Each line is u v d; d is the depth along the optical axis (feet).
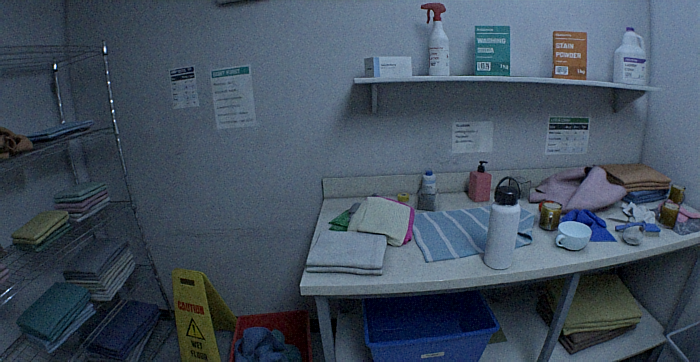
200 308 4.680
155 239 5.454
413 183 4.898
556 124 4.581
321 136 4.764
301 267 5.511
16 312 2.991
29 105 3.575
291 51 4.373
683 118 3.534
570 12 3.997
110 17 4.149
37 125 3.782
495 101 4.516
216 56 4.398
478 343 3.815
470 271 2.914
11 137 2.668
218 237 5.374
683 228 2.935
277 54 4.388
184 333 4.792
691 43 3.069
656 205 3.696
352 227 3.768
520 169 4.810
